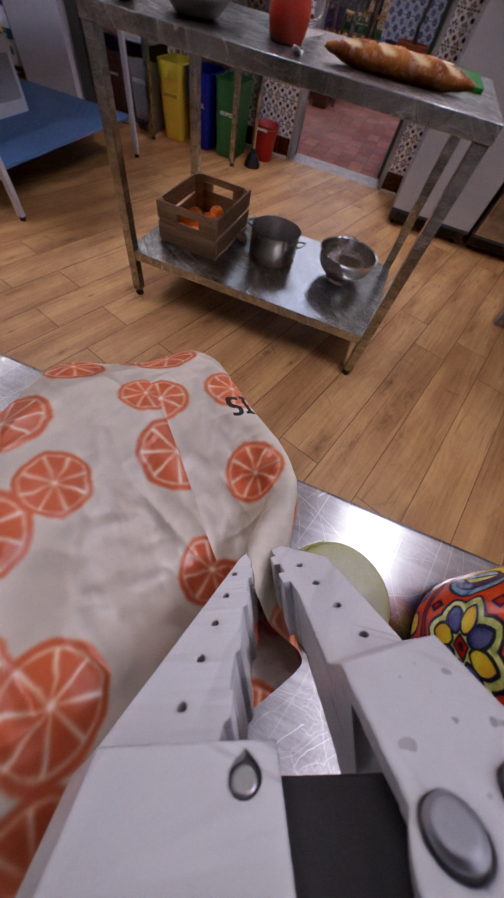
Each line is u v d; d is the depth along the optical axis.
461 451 1.350
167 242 1.462
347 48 0.810
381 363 1.575
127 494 0.135
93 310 1.480
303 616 0.078
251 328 1.574
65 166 2.180
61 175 2.107
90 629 0.108
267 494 0.145
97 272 1.631
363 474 1.219
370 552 0.159
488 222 2.187
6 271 1.535
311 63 0.791
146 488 0.141
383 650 0.050
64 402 0.146
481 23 1.610
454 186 0.849
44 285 1.522
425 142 2.003
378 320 1.220
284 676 0.117
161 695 0.058
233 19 0.974
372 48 0.796
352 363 1.423
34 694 0.091
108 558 0.122
